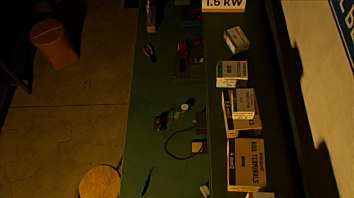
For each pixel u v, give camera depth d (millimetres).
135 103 1881
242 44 1037
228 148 835
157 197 1580
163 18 2233
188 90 1899
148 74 1986
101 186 1939
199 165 1649
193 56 1778
